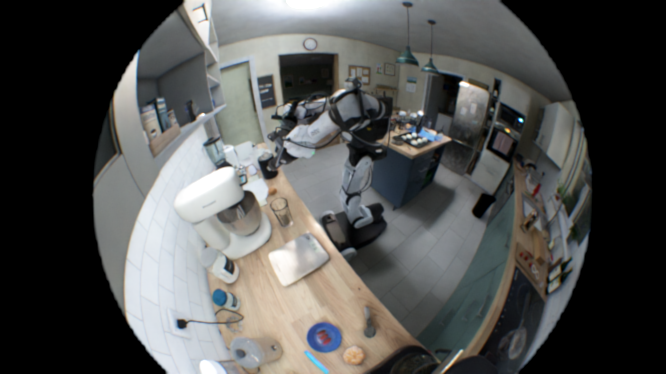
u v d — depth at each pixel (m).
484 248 1.078
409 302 1.105
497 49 0.521
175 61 0.177
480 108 1.631
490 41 0.469
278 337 0.337
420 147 1.336
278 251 0.582
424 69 1.209
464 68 1.754
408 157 1.423
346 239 1.442
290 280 0.493
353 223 1.460
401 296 1.160
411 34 1.357
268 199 0.843
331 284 0.504
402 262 1.426
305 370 0.252
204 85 0.418
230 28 0.650
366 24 1.263
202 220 0.431
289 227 0.698
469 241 1.509
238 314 0.368
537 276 0.265
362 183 2.404
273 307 0.421
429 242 1.576
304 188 2.329
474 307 0.498
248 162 1.159
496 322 0.245
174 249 0.311
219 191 0.419
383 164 1.776
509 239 0.638
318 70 5.970
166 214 0.328
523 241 0.495
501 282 0.398
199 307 0.280
